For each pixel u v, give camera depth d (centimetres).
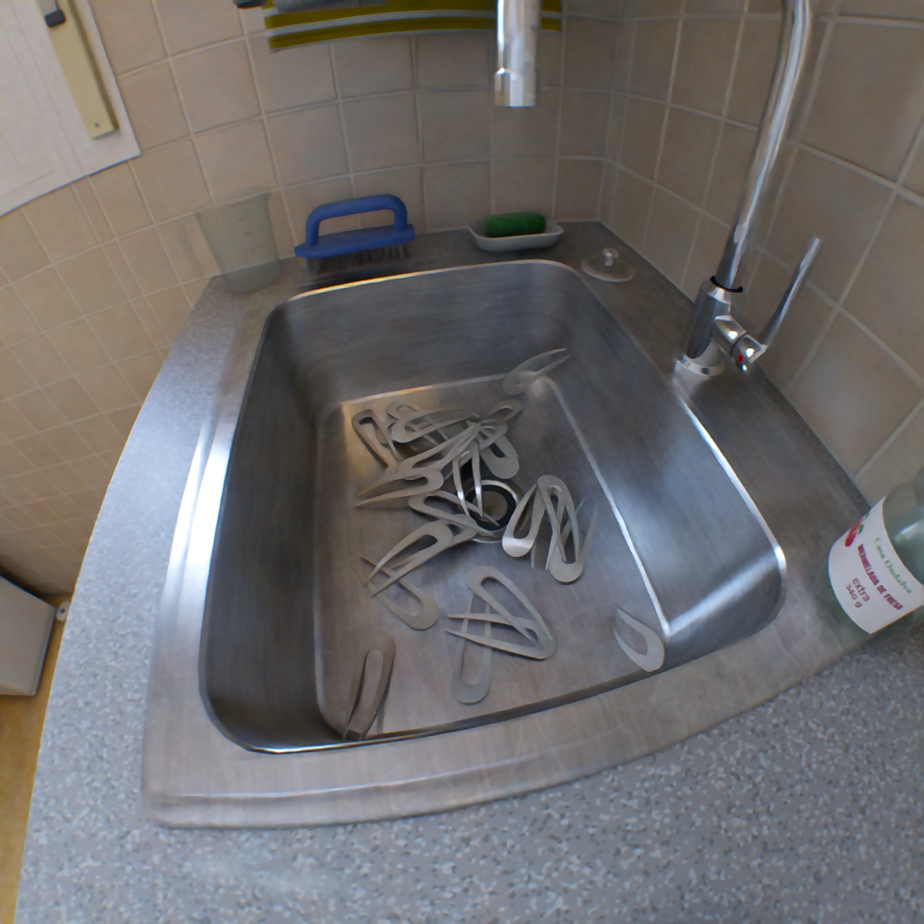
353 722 32.4
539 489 45.5
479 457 47.7
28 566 94.6
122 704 18.0
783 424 30.2
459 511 46.4
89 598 22.1
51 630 100.3
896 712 15.7
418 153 48.6
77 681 18.4
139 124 35.5
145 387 64.4
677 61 32.3
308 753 17.2
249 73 35.7
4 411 57.0
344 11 26.7
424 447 52.7
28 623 91.3
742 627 23.6
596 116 47.8
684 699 18.2
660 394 35.0
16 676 80.9
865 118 17.5
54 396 59.1
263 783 16.0
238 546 27.9
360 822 15.3
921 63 12.7
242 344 39.9
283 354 46.5
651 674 19.4
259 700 24.1
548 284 51.2
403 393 59.4
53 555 93.4
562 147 50.9
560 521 43.5
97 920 10.5
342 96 40.8
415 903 13.0
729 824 14.1
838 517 24.3
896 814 12.3
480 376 60.6
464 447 49.4
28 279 43.2
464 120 46.2
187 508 26.6
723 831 13.9
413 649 36.8
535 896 13.1
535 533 42.5
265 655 27.3
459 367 58.8
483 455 49.7
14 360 51.1
